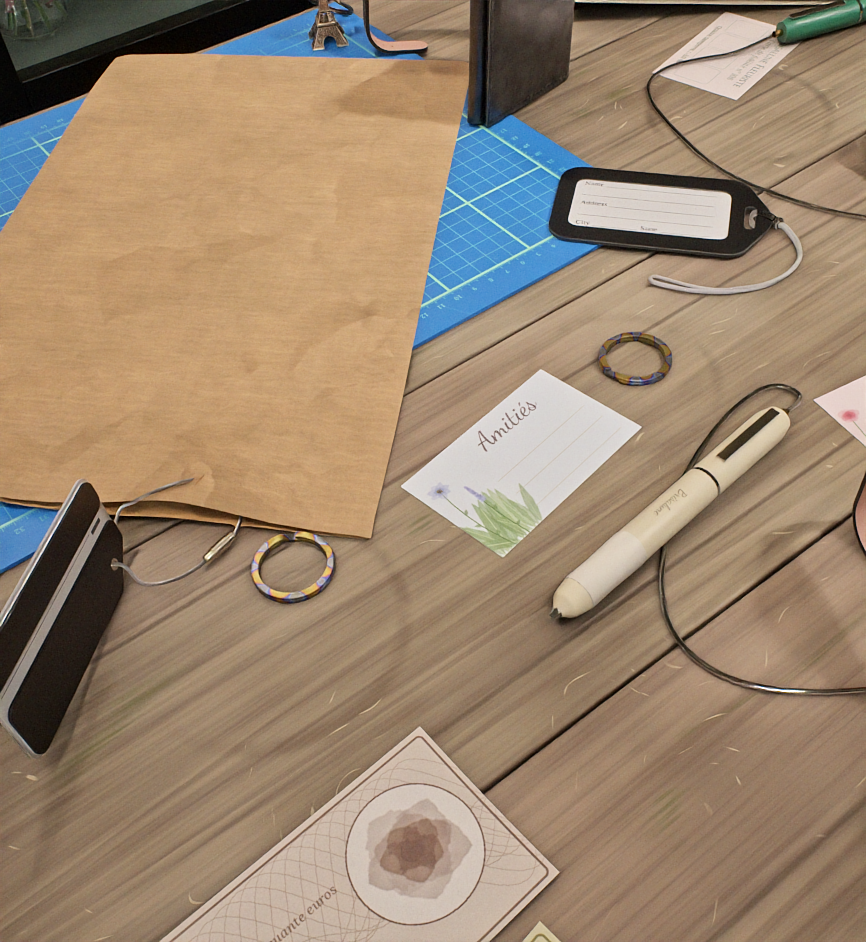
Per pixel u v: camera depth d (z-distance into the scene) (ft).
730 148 1.897
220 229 1.795
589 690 1.212
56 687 1.185
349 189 1.853
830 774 1.137
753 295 1.640
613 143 1.927
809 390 1.503
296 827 1.125
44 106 5.693
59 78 5.653
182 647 1.276
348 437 1.477
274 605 1.308
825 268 1.672
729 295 1.643
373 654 1.256
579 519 1.373
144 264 1.742
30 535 1.388
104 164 1.936
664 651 1.245
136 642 1.284
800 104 1.975
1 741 1.208
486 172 1.874
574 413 1.494
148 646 1.279
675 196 1.794
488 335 1.611
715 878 1.072
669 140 1.924
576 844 1.099
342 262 1.722
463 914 1.056
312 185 1.866
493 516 1.381
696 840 1.097
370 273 1.701
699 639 1.249
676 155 1.892
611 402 1.507
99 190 1.883
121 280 1.717
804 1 2.197
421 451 1.463
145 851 1.118
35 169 1.941
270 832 1.123
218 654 1.267
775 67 2.062
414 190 1.841
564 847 1.098
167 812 1.143
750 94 2.006
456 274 1.695
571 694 1.210
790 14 2.081
